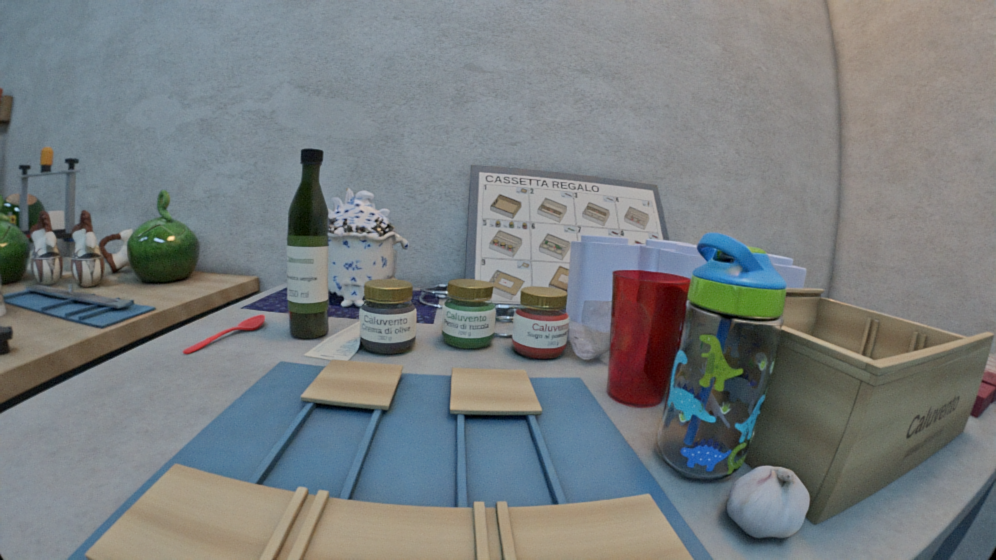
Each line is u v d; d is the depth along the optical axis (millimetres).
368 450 230
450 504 189
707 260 237
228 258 785
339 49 748
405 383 346
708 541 156
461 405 292
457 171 816
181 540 107
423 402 312
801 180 912
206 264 779
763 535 141
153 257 571
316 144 775
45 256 425
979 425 176
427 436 260
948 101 493
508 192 768
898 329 290
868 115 785
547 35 791
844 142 900
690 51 828
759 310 189
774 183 902
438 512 168
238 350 372
